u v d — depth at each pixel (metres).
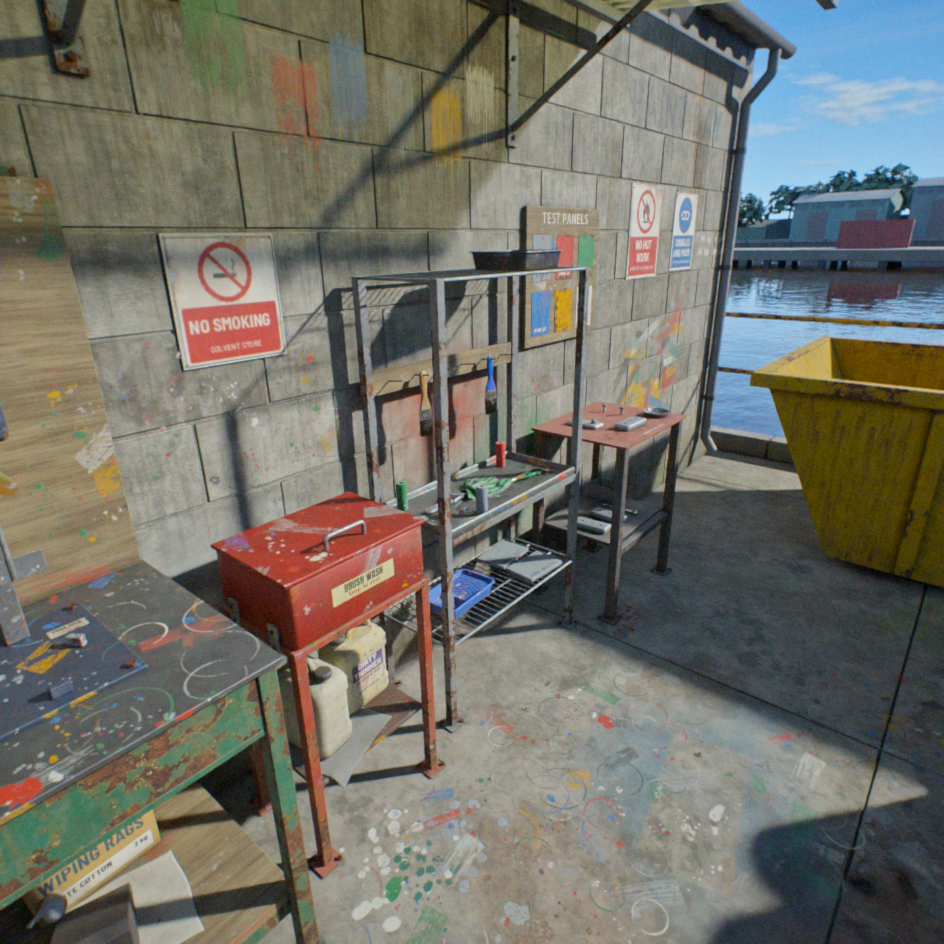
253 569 1.431
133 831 1.438
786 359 3.335
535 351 2.704
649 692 2.294
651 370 3.686
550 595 2.930
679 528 3.584
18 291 1.209
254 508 1.781
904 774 1.927
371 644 1.849
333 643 1.790
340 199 1.776
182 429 1.567
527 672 2.411
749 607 2.809
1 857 0.872
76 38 1.205
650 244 3.312
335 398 1.918
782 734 2.090
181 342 1.511
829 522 3.050
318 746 1.669
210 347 1.570
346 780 1.649
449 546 1.903
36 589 1.349
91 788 0.951
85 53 1.237
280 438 1.796
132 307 1.414
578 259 2.767
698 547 3.360
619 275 3.132
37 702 1.041
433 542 2.456
